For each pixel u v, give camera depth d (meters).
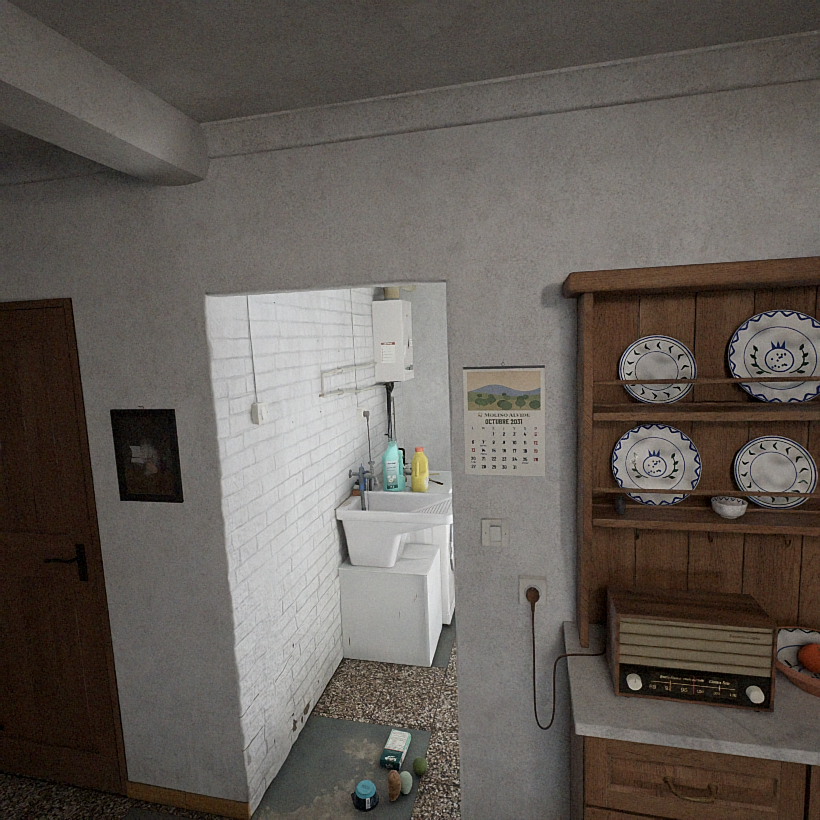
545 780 1.746
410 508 3.208
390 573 2.914
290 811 2.079
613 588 1.390
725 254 1.425
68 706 2.209
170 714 2.071
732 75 1.352
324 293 2.841
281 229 1.701
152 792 2.135
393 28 1.189
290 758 2.344
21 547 2.133
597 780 1.242
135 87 1.383
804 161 1.357
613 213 1.474
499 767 1.778
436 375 4.464
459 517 1.694
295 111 1.579
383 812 2.058
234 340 1.969
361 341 3.464
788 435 1.435
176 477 1.900
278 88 1.447
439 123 1.531
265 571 2.183
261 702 2.143
